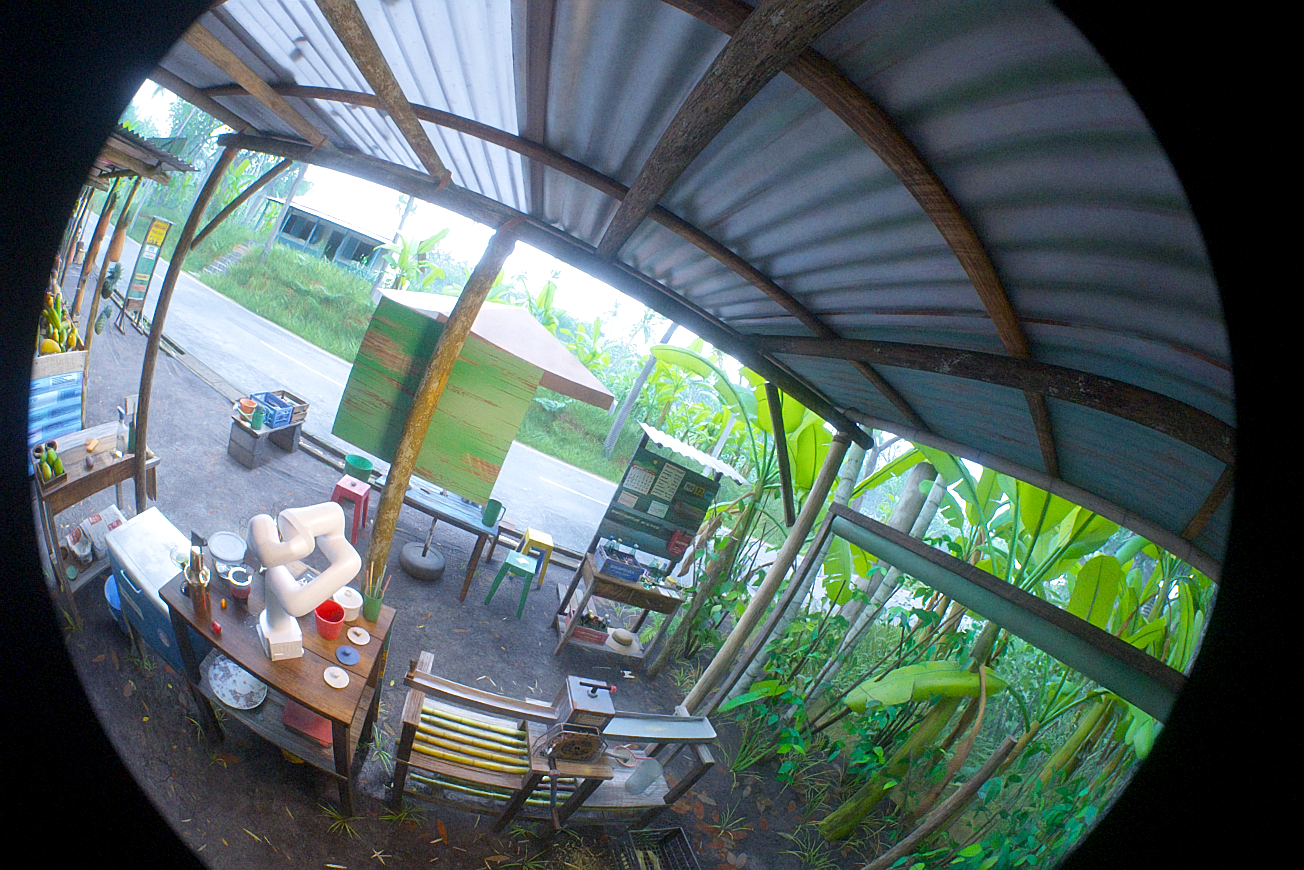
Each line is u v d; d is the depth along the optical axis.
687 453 2.719
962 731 1.214
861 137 0.278
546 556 3.482
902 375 0.931
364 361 1.008
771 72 0.220
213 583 0.574
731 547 2.756
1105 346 0.213
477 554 2.622
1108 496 0.416
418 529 3.305
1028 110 0.094
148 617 0.352
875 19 0.128
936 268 0.439
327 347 7.934
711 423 16.731
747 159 0.485
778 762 1.967
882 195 0.386
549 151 0.669
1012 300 0.349
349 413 1.020
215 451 1.969
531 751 0.967
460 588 2.807
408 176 0.866
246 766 0.446
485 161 0.845
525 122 0.582
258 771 0.477
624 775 1.243
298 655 0.640
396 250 10.241
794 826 1.325
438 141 0.781
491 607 2.789
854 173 0.371
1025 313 0.352
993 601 0.701
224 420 2.420
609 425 13.277
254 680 0.656
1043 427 0.495
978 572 0.802
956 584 0.852
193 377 2.384
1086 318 0.223
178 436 1.617
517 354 1.875
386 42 0.312
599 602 3.777
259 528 0.535
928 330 0.609
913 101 0.197
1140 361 0.146
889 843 0.982
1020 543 1.587
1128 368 0.185
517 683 2.087
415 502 2.390
